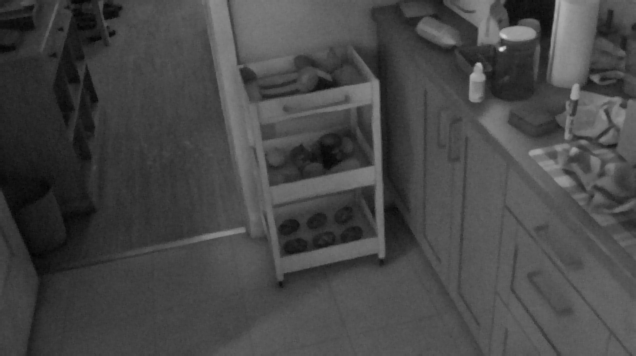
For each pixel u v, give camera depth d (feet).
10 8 9.952
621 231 3.841
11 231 7.755
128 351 7.341
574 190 4.218
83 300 8.118
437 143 6.007
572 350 4.537
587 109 4.950
